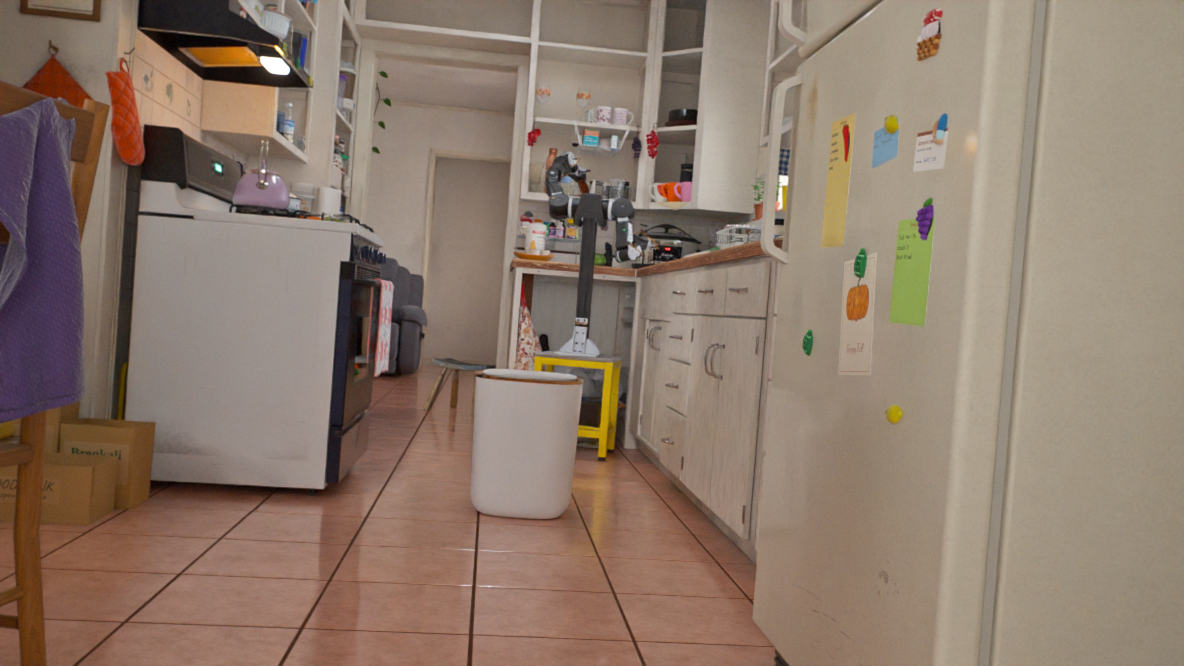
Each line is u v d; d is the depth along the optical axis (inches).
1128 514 45.32
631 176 219.91
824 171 65.00
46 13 116.95
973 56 45.41
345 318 126.40
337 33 185.07
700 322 132.42
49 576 86.02
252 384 125.04
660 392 165.80
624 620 85.96
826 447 60.75
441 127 351.77
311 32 184.54
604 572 101.25
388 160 350.08
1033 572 44.90
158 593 83.74
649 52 207.42
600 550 110.17
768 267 103.39
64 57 117.95
